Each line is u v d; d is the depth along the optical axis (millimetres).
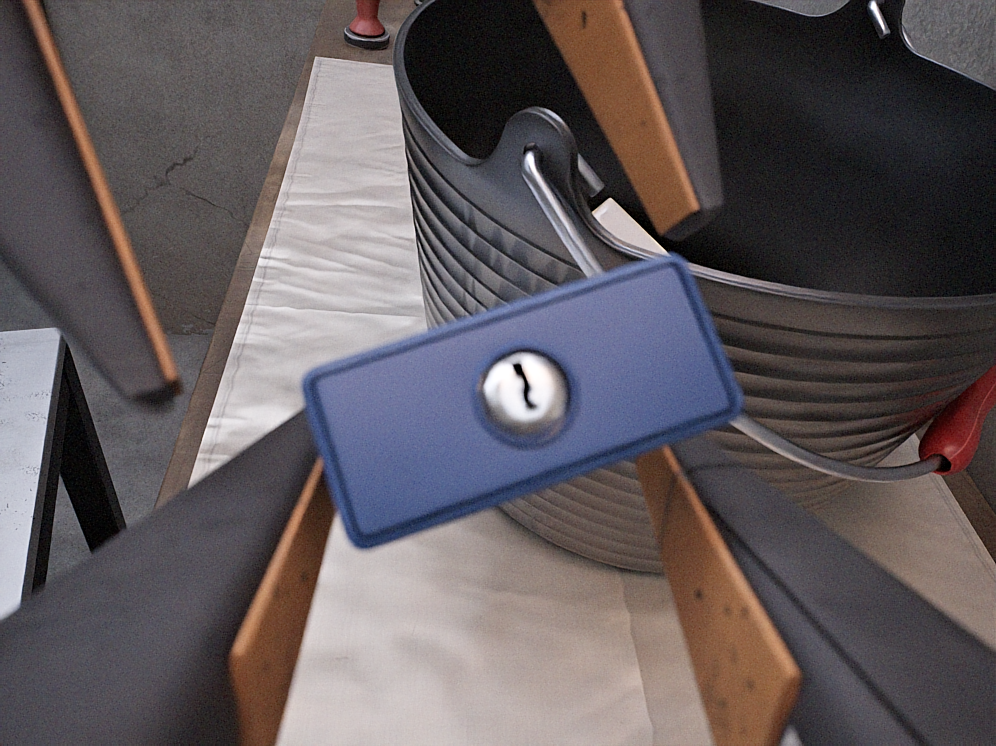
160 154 1437
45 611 60
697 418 72
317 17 1283
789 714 62
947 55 566
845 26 464
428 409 71
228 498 79
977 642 64
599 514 368
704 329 74
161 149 1430
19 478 565
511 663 369
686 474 94
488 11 430
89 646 56
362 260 596
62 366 671
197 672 56
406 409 71
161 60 1319
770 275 540
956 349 265
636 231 536
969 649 63
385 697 348
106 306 74
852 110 477
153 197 1498
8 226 71
